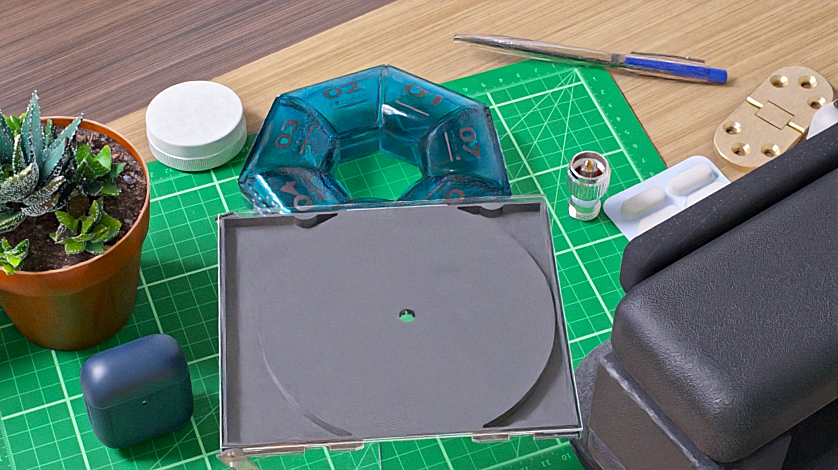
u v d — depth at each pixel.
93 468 0.777
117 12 2.005
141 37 1.981
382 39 0.947
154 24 1.994
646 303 0.487
